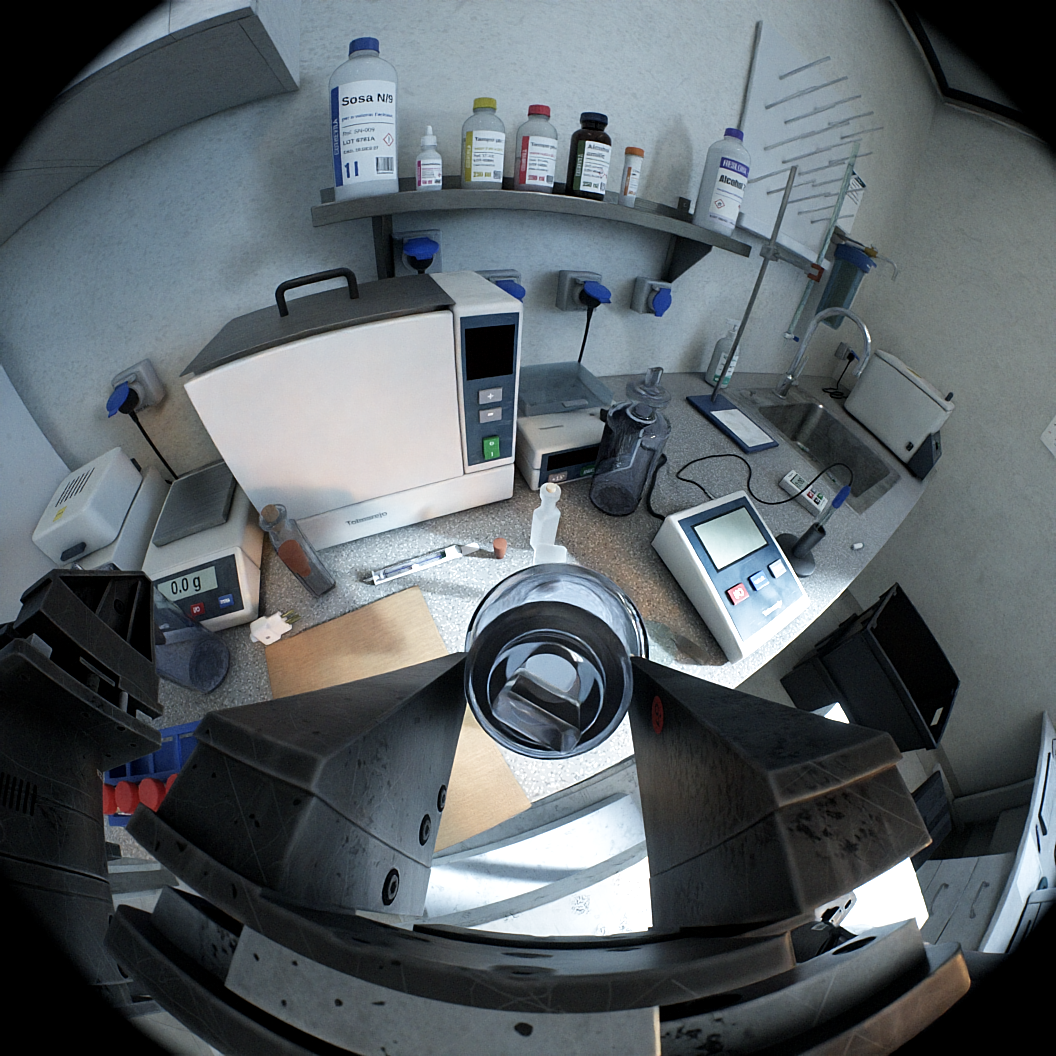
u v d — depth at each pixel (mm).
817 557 485
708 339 828
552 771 286
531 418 501
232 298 350
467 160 294
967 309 500
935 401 609
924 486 735
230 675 295
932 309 647
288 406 261
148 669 83
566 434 482
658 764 70
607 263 575
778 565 402
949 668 661
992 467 598
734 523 427
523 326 631
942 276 537
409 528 460
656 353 809
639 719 92
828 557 487
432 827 66
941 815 381
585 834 674
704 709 57
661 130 357
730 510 438
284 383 244
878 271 773
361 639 350
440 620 381
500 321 291
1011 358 396
